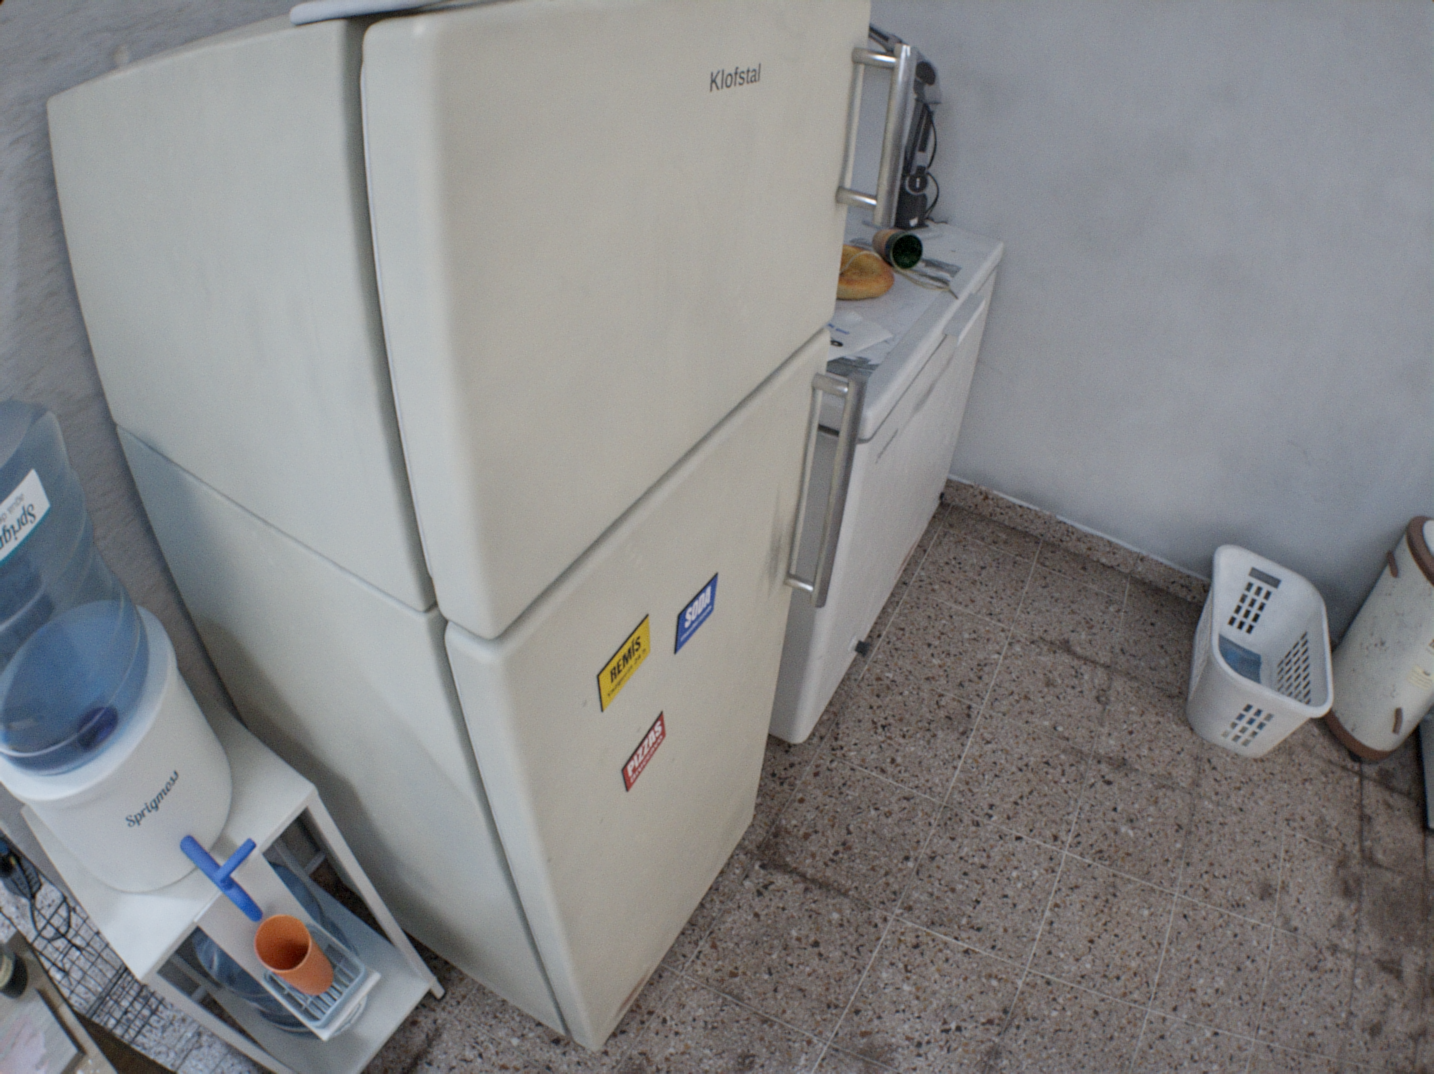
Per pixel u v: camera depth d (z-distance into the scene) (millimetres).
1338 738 1765
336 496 517
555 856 743
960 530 2393
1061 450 2206
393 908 1271
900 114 683
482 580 489
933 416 1745
